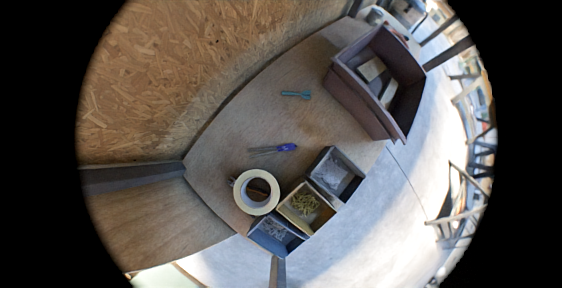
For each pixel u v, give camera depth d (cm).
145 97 14.8
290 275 53.3
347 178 37.5
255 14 21.3
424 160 62.1
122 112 10.9
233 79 36.8
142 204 16.5
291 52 40.8
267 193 35.5
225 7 14.8
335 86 34.3
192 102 28.9
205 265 51.4
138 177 16.3
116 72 6.2
